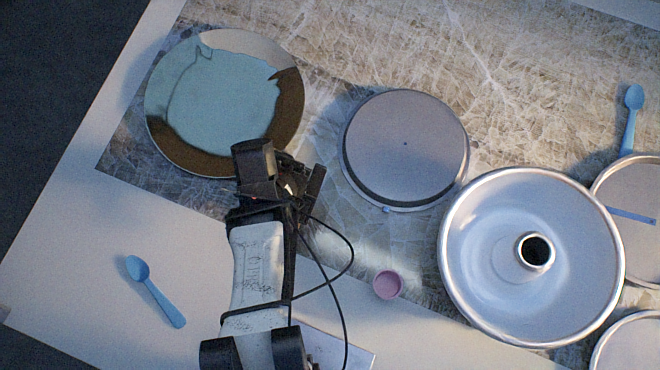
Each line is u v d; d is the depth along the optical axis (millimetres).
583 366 888
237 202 972
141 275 939
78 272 947
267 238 616
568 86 1014
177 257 950
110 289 939
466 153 982
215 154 992
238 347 498
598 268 860
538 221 948
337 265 939
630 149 972
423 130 971
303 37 1053
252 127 1006
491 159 981
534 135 991
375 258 940
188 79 1033
